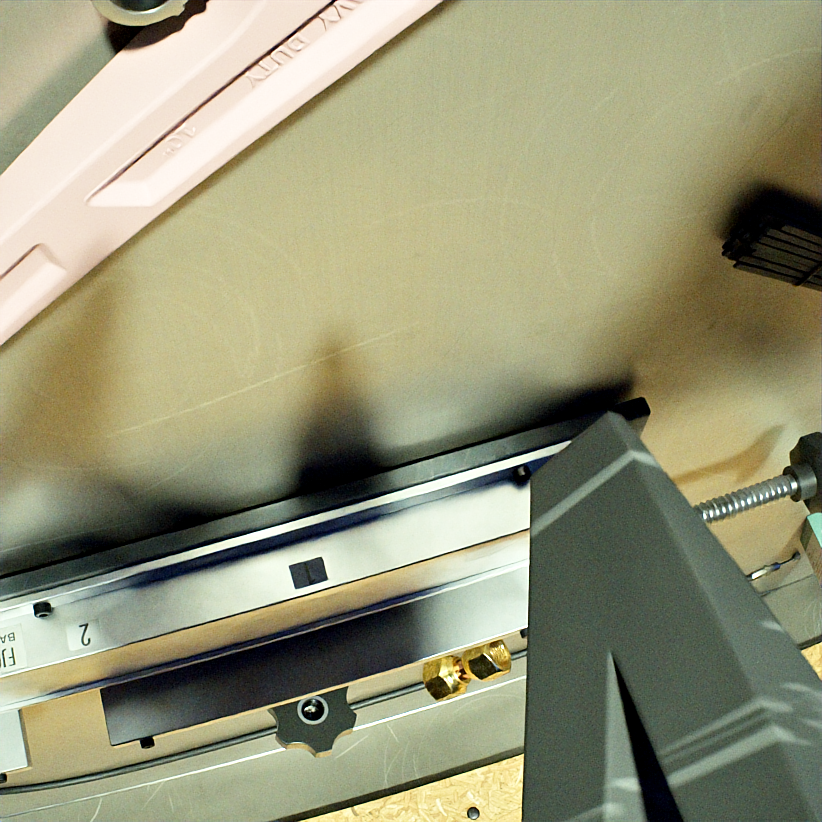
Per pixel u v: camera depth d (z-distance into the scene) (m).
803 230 0.263
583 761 0.070
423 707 0.753
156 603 0.322
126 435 0.269
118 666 0.378
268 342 0.251
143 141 0.152
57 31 0.150
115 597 0.323
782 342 0.350
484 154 0.212
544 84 0.197
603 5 0.181
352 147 0.198
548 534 0.079
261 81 0.154
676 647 0.065
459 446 0.342
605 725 0.069
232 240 0.212
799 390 0.399
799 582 0.802
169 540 0.322
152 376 0.248
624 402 0.343
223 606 0.321
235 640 0.390
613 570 0.072
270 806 0.718
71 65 0.157
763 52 0.205
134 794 0.719
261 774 0.729
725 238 0.273
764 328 0.334
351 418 0.300
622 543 0.072
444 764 0.734
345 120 0.190
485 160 0.213
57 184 0.155
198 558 0.321
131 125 0.148
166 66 0.145
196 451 0.289
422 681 0.665
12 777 0.594
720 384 0.366
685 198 0.249
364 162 0.203
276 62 0.151
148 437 0.273
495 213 0.232
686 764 0.062
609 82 0.202
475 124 0.202
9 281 0.178
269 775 0.729
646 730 0.066
